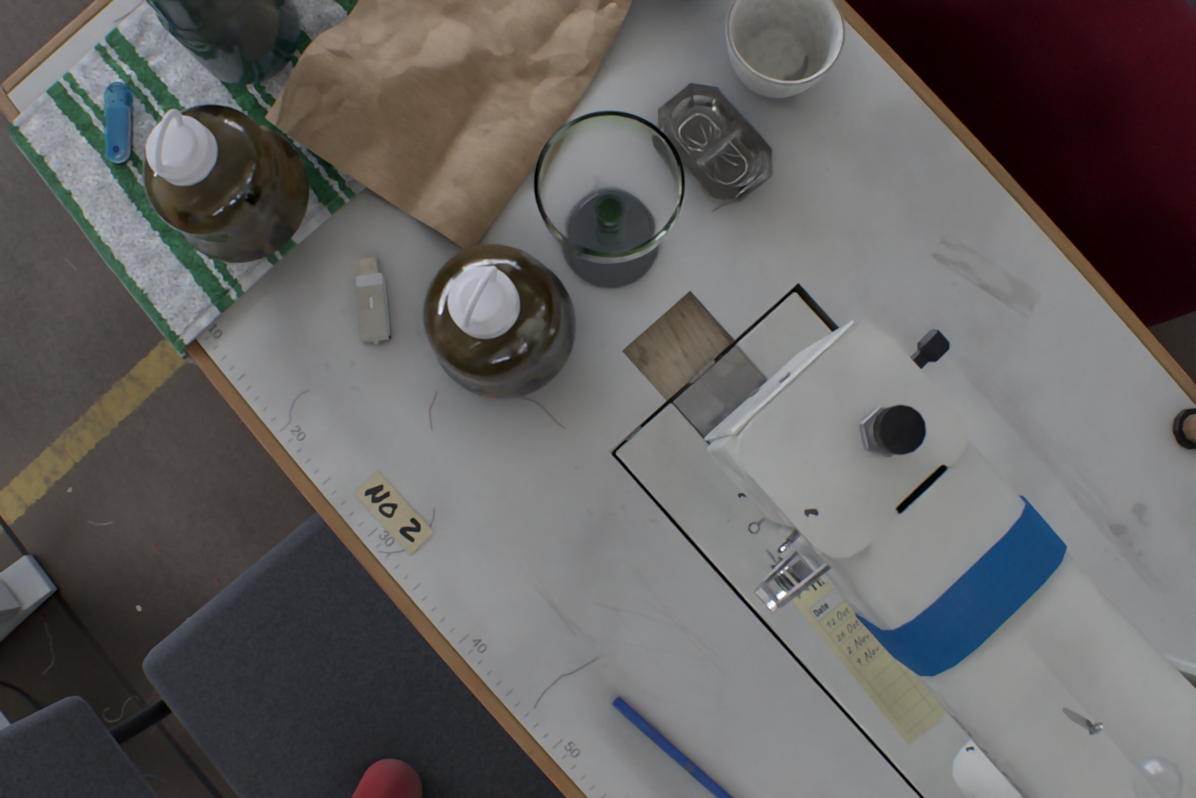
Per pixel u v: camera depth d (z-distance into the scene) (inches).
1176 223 31.65
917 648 18.68
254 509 58.20
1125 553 28.63
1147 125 29.54
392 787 36.42
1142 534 28.68
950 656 18.39
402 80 29.20
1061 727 18.16
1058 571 18.58
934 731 28.15
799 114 30.03
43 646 57.40
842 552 18.56
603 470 28.99
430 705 39.60
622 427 29.11
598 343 29.36
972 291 29.46
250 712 39.59
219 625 39.96
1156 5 27.64
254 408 29.23
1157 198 31.35
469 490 28.95
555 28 30.09
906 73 30.15
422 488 28.96
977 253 29.57
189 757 56.70
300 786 39.28
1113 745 18.10
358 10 30.11
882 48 30.24
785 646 29.99
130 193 29.74
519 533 28.82
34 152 29.91
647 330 29.71
